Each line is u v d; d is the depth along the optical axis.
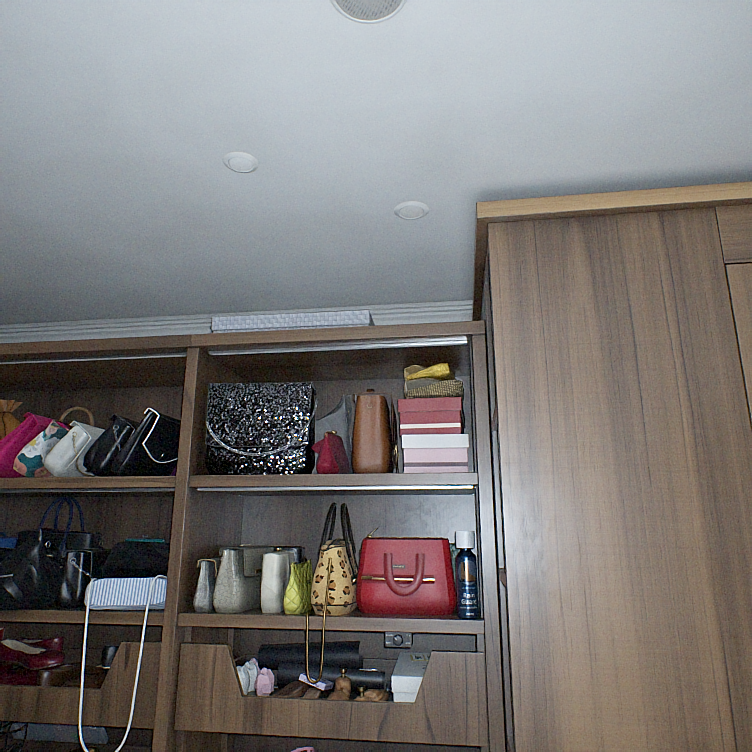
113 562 1.595
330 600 1.448
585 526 1.106
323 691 1.680
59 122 1.077
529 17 0.855
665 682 1.022
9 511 2.051
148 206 1.355
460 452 1.520
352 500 1.887
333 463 1.538
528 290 1.241
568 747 1.018
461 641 1.734
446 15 0.852
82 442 1.663
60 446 1.661
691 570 1.061
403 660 1.599
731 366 1.141
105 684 1.474
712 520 1.077
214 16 0.855
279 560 1.506
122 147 1.147
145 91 1.001
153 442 1.647
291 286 1.796
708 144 1.133
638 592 1.064
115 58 0.931
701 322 1.171
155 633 1.870
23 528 2.027
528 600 1.087
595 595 1.073
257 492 1.766
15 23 0.867
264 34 0.885
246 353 1.669
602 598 1.070
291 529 1.892
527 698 1.046
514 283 1.250
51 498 2.041
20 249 1.564
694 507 1.087
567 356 1.193
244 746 1.747
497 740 1.289
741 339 1.152
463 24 0.867
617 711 1.021
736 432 1.109
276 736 1.741
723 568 1.054
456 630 1.368
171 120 1.071
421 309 1.926
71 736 1.795
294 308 1.973
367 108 1.039
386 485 1.485
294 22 0.864
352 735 1.363
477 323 1.529
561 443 1.151
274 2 0.832
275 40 0.896
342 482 1.496
